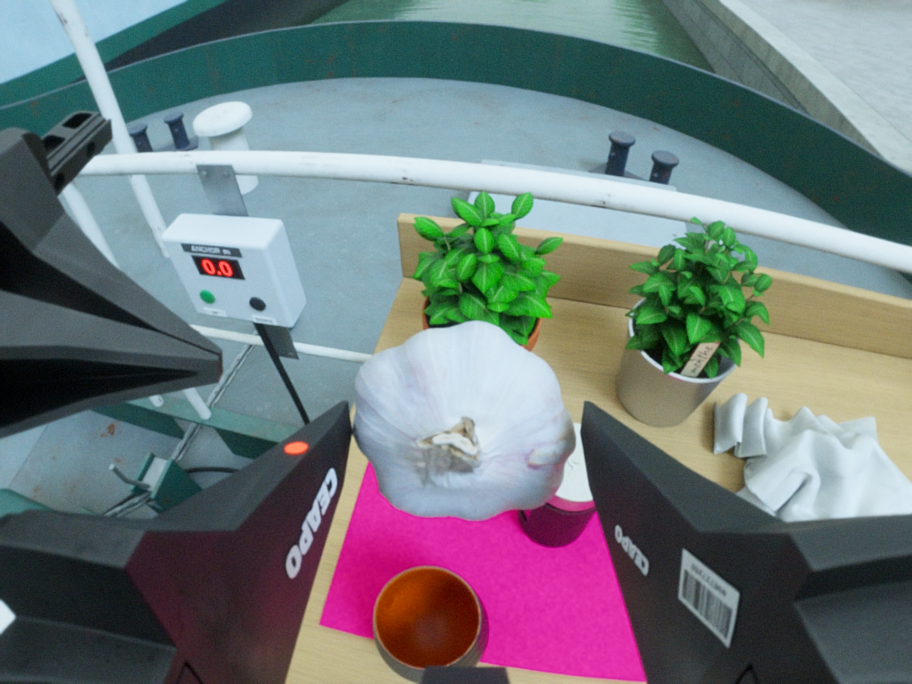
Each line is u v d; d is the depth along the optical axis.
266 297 0.661
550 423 0.119
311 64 3.177
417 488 0.112
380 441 0.116
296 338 1.662
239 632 0.070
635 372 0.442
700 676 0.065
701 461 0.451
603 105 2.942
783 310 0.528
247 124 2.820
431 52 3.074
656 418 0.463
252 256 0.603
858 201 2.073
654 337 0.396
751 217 0.497
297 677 0.327
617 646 0.342
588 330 0.562
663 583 0.080
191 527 0.065
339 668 0.334
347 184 2.295
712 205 0.503
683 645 0.071
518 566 0.388
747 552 0.057
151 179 2.436
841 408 0.486
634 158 2.499
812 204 2.312
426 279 0.400
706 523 0.071
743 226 0.503
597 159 2.474
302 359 1.603
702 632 0.066
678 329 0.384
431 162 0.544
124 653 0.050
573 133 2.668
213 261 0.621
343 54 3.137
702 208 0.504
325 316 1.729
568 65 2.861
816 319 0.525
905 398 0.492
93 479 1.281
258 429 1.185
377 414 0.118
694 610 0.069
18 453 1.315
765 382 0.512
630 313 0.448
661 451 0.096
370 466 0.447
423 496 0.114
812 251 2.032
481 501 0.116
